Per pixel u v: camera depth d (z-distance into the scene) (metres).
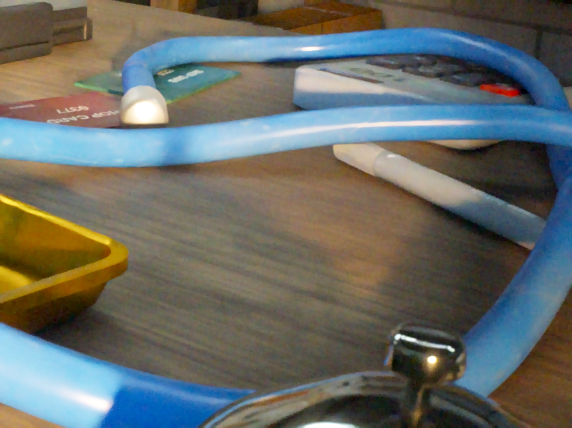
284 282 0.310
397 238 0.348
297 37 0.612
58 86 0.535
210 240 0.341
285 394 0.155
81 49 0.628
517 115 0.401
